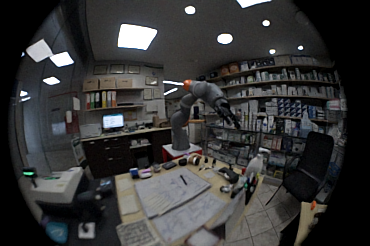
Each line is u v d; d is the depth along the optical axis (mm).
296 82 784
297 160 605
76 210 155
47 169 785
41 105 1273
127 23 737
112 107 1573
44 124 1516
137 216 296
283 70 923
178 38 1301
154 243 160
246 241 288
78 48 657
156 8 583
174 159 966
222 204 344
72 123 2528
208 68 2643
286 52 748
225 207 325
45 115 1538
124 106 1708
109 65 1602
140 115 2199
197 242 160
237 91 2255
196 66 2544
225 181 525
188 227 247
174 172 673
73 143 1426
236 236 403
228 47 1429
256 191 354
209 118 3241
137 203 380
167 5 551
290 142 748
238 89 2218
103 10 328
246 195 303
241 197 254
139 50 1539
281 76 1006
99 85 1494
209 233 191
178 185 525
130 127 1917
